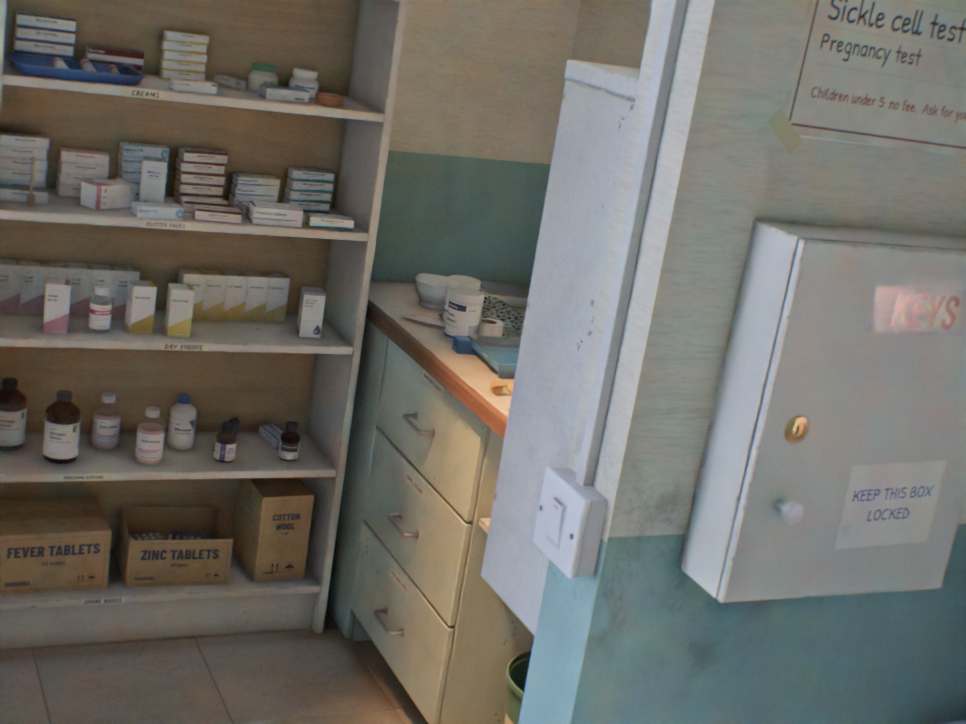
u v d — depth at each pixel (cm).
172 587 348.1
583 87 148.4
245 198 338.6
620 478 133.0
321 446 363.2
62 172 319.0
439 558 310.6
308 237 328.3
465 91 362.1
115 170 331.6
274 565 358.9
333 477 354.3
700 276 128.9
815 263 123.4
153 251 341.9
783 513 128.8
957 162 136.8
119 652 341.3
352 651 359.7
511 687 296.8
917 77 131.2
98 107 325.2
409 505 326.9
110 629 344.5
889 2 127.0
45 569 333.2
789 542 133.4
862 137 130.9
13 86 316.1
